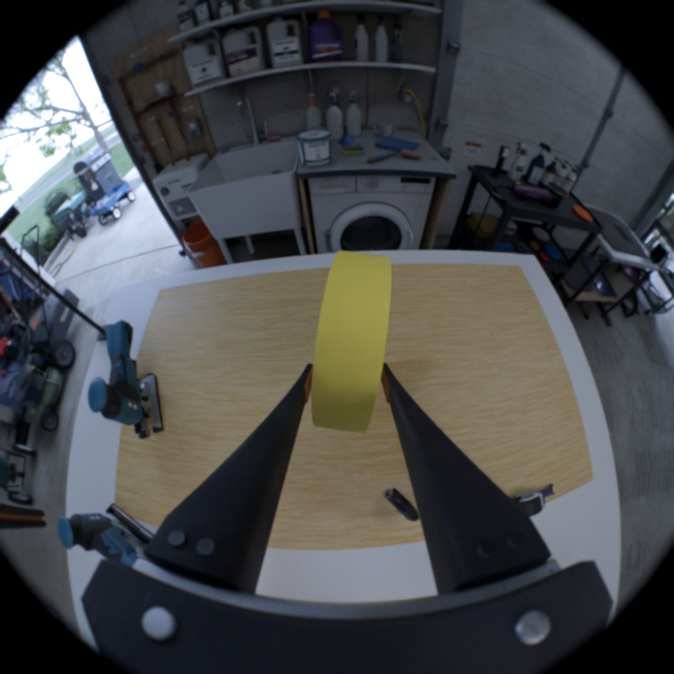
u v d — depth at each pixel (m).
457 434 0.471
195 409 0.522
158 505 0.409
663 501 0.628
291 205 1.118
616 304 1.310
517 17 0.389
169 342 0.614
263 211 1.134
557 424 0.449
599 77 0.461
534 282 0.661
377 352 0.126
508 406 0.487
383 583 0.335
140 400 0.467
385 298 0.131
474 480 0.055
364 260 0.151
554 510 0.354
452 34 0.601
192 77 0.705
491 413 0.484
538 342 0.558
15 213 0.240
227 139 1.197
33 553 0.623
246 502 0.052
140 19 0.359
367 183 1.011
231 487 0.056
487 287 0.652
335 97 0.922
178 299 0.687
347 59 0.826
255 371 0.564
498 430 0.464
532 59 0.584
